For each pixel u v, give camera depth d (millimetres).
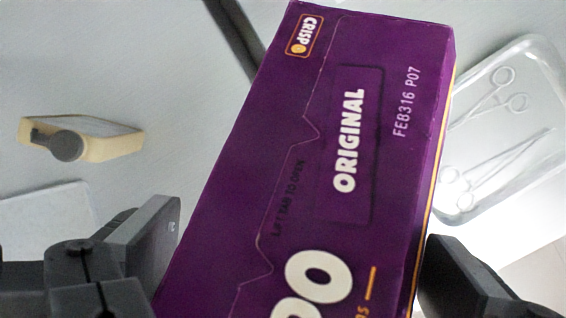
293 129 134
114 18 598
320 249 113
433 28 151
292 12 161
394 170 123
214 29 597
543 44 552
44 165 628
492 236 605
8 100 617
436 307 112
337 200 120
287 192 122
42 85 613
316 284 108
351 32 152
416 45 147
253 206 121
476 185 595
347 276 109
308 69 146
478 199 597
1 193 635
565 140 584
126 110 614
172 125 616
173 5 594
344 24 155
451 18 568
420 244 118
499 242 605
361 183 122
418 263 117
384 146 127
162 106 612
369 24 154
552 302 1528
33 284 79
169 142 619
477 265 104
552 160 583
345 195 120
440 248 115
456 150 589
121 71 607
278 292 108
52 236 637
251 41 1436
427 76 140
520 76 575
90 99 614
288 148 130
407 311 109
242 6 573
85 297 60
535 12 564
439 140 134
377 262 110
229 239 117
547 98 577
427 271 122
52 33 603
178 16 596
